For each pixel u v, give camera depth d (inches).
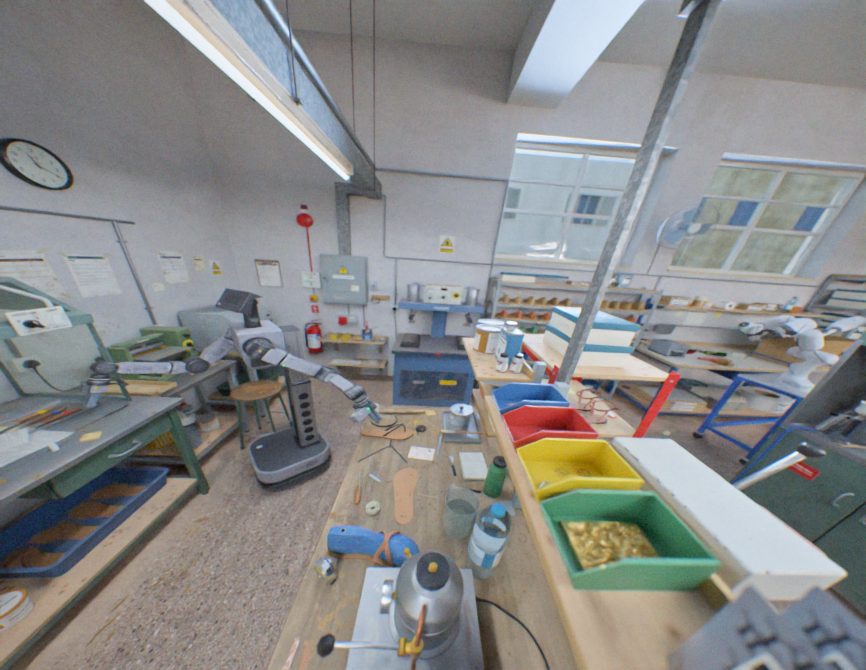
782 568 14.57
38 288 54.15
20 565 44.75
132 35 66.06
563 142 94.43
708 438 104.72
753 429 113.20
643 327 111.15
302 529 60.31
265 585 49.89
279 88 32.82
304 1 69.18
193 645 41.86
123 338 70.25
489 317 120.08
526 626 25.29
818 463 56.86
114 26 62.41
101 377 45.73
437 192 97.51
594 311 27.15
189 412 81.30
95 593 47.15
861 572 50.25
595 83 84.66
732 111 88.46
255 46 28.18
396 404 112.81
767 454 65.22
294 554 55.27
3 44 47.23
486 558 26.66
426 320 120.18
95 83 59.99
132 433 48.22
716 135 91.32
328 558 29.90
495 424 24.68
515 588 28.31
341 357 127.90
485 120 88.36
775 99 87.25
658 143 20.88
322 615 25.19
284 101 33.96
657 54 78.27
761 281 114.81
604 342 36.23
